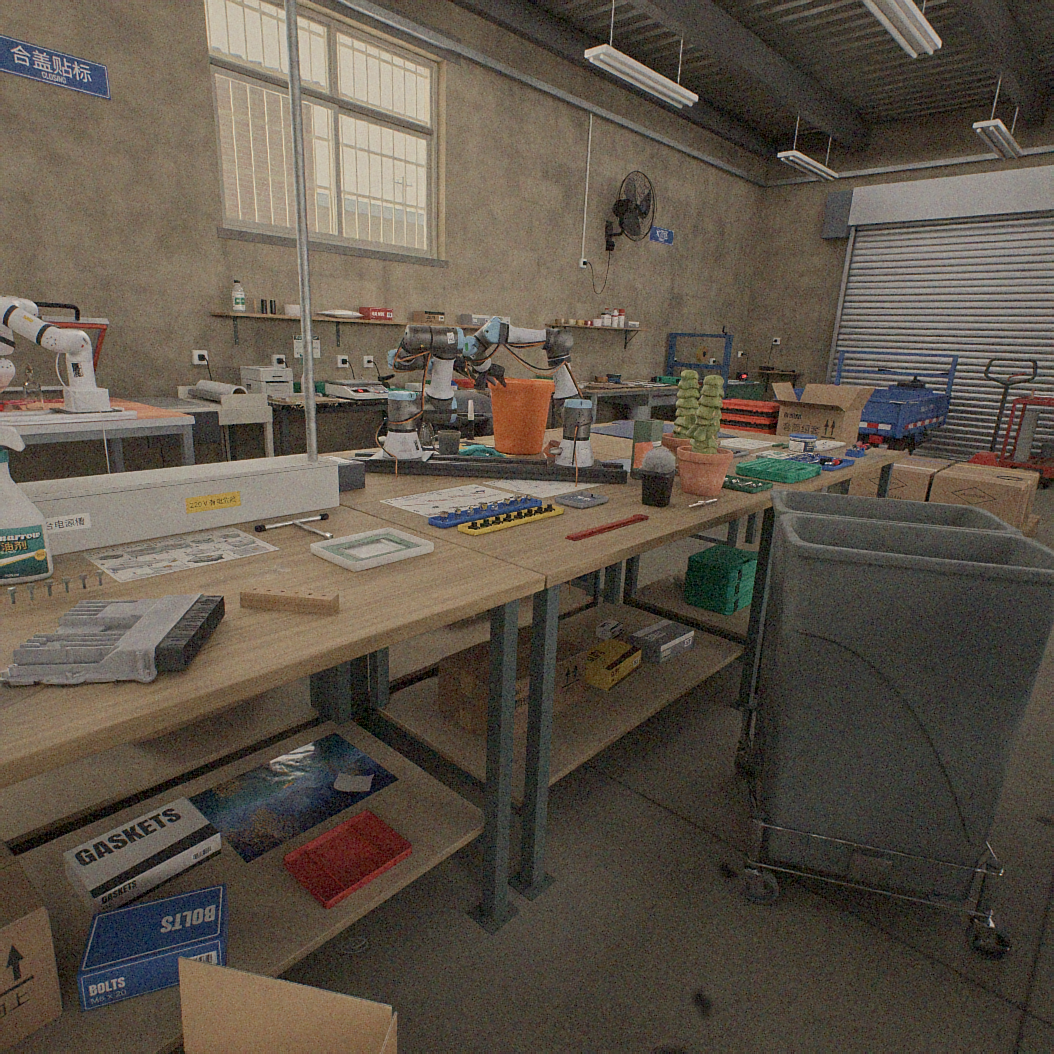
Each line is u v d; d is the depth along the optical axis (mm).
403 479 2129
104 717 803
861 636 1374
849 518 1576
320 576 1277
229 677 902
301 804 1529
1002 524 1580
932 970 1452
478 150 5581
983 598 1298
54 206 3633
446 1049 1246
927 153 7928
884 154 8212
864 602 1355
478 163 5608
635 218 6760
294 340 4747
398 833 1455
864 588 1348
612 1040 1275
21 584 1182
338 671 1796
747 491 2148
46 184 3591
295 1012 909
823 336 9000
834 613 1378
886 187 8076
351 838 1432
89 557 1324
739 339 9615
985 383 7866
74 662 891
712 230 8482
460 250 5655
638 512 1850
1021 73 6117
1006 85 6161
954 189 7647
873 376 8627
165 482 1449
